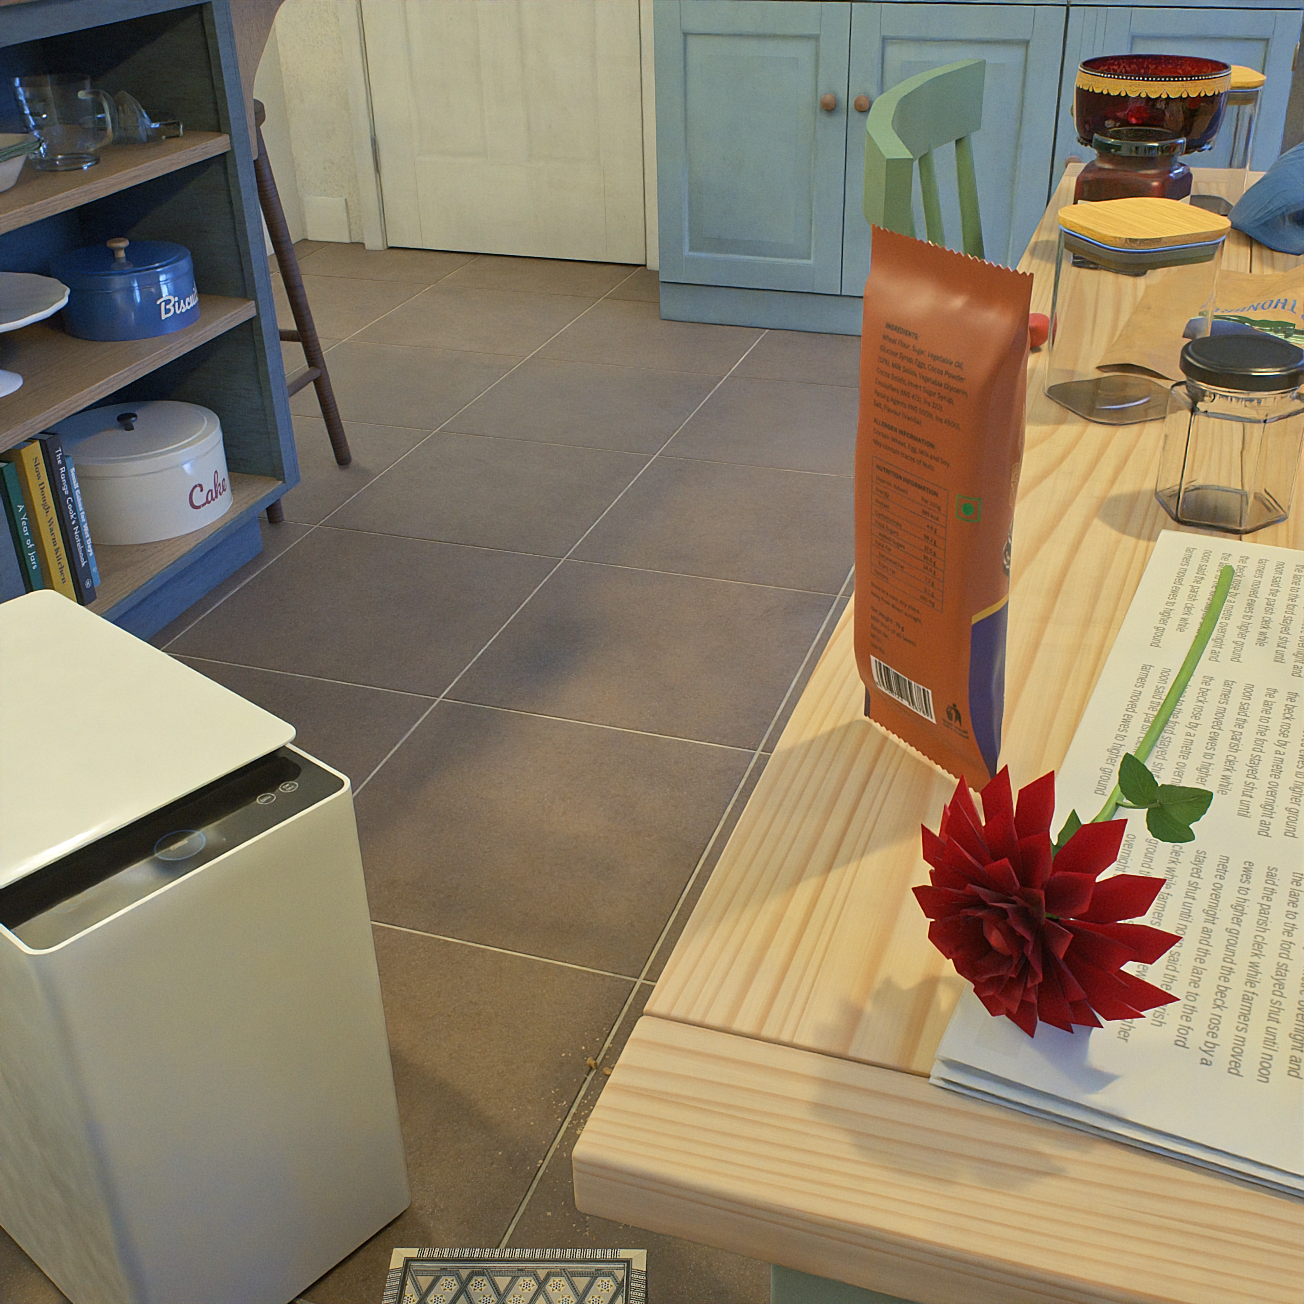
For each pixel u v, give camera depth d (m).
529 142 3.872
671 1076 0.450
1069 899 0.421
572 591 2.357
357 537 2.545
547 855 1.778
